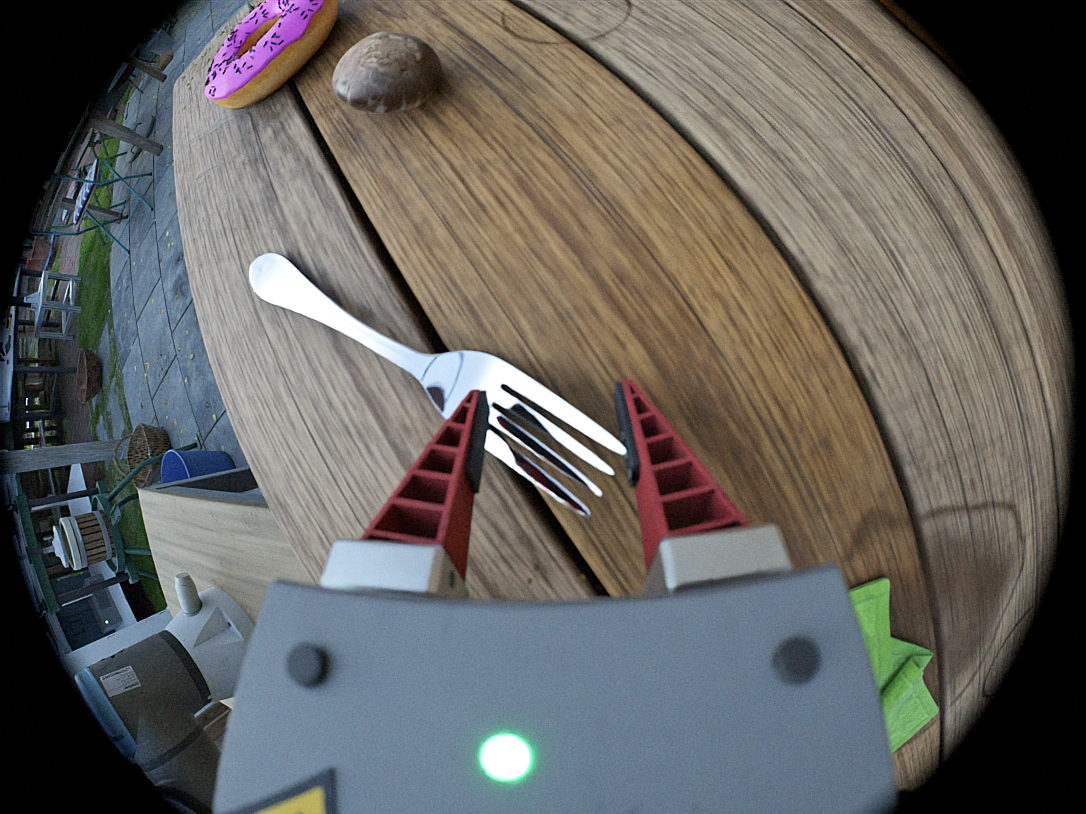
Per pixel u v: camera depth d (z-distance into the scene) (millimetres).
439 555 68
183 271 1330
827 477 111
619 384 112
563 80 122
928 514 101
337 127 142
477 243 131
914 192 96
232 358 158
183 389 1336
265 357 152
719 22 107
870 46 90
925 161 92
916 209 96
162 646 201
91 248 1695
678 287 119
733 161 113
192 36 1509
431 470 97
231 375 158
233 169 158
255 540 282
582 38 120
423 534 90
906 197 97
